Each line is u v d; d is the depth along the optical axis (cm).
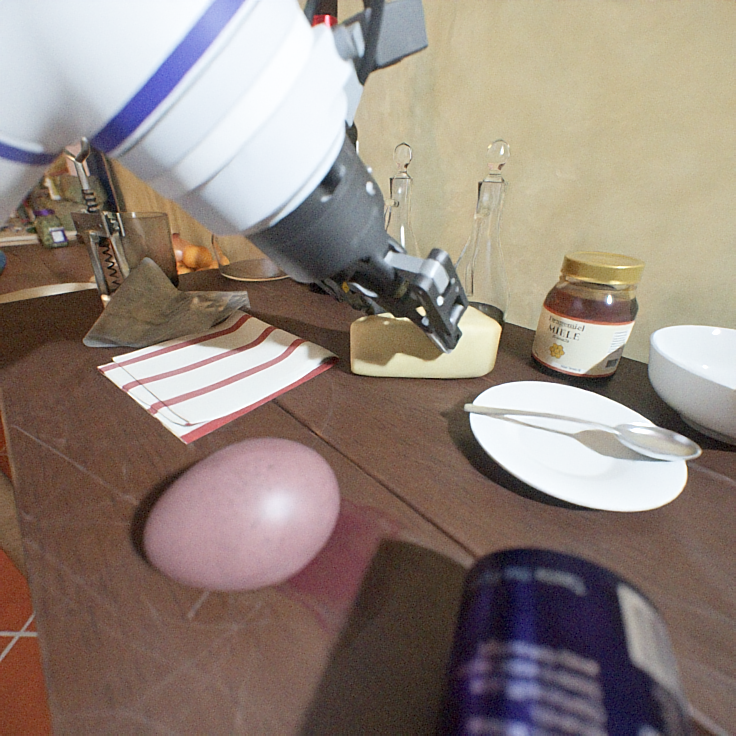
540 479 19.7
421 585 16.1
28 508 19.3
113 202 151.3
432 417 26.9
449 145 44.4
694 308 33.0
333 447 24.3
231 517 13.0
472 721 8.4
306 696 12.7
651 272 34.4
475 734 8.2
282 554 13.4
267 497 13.4
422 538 18.1
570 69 33.8
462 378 31.9
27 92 11.5
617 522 19.1
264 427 25.6
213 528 12.9
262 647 13.9
